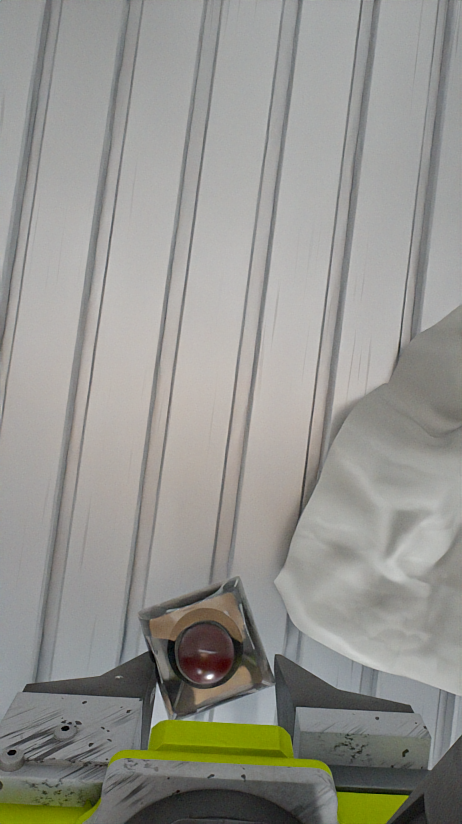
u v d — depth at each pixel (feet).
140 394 1.053
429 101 1.141
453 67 1.105
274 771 0.472
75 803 0.504
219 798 0.450
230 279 1.069
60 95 1.067
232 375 1.062
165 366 1.096
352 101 1.134
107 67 1.073
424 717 1.054
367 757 0.577
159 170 1.070
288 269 1.075
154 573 1.041
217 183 1.075
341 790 0.553
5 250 1.051
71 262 1.056
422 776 0.570
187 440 1.053
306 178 1.083
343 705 0.629
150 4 1.082
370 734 0.574
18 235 1.093
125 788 0.462
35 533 1.034
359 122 1.133
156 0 1.083
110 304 1.056
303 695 0.647
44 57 1.108
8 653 1.024
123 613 1.038
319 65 1.093
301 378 1.068
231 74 1.084
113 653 1.032
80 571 1.035
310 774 0.471
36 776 0.502
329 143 1.088
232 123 1.080
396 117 1.096
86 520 1.039
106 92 1.071
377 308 1.080
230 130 1.080
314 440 1.104
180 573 1.043
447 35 1.128
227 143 1.079
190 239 1.073
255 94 1.085
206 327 1.063
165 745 0.485
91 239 1.062
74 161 1.064
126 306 1.058
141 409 1.052
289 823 0.451
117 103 1.112
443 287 1.087
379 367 1.076
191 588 1.043
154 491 1.086
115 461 1.046
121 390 1.051
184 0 1.085
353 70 1.098
